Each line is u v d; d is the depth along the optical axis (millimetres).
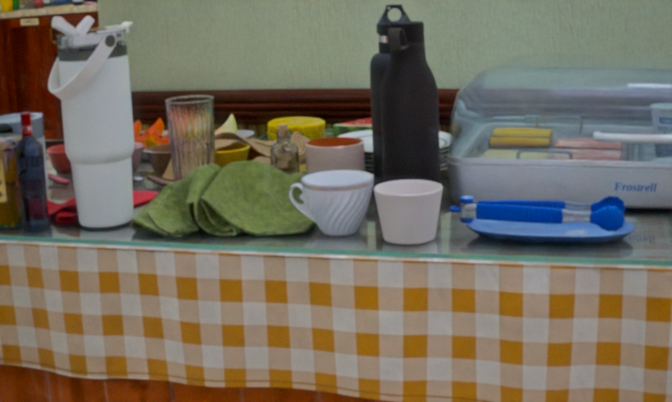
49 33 6157
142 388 1359
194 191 1286
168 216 1327
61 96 1306
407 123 1299
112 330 1319
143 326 1308
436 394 1220
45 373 1399
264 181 1340
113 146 1326
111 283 1305
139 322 1308
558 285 1144
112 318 1315
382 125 1327
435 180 1330
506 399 1191
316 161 1414
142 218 1328
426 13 1872
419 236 1221
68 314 1325
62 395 1388
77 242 1314
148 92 2047
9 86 6313
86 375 1338
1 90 6359
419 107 1295
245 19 1968
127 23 1357
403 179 1318
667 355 1124
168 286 1281
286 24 1948
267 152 1684
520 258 1162
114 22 2043
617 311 1138
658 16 1759
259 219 1314
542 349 1162
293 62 1963
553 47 1825
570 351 1158
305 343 1251
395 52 1299
